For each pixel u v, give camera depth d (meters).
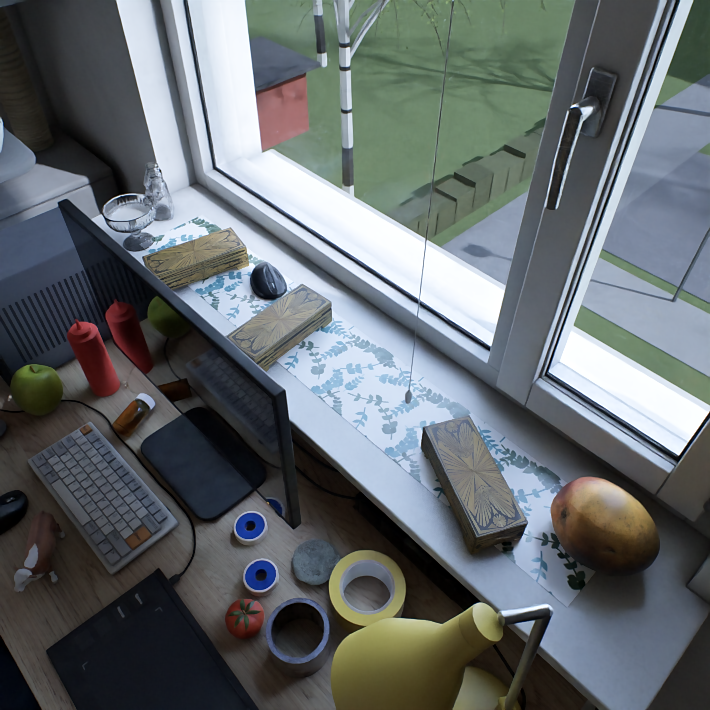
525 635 0.829
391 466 1.004
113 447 1.159
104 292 1.035
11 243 1.181
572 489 0.866
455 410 1.081
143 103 1.361
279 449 0.784
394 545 1.038
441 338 1.151
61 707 0.874
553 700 0.882
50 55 1.612
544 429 1.055
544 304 0.890
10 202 1.522
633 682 0.787
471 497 0.905
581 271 0.848
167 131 1.439
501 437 1.042
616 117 0.674
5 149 1.346
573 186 0.757
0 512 1.043
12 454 1.160
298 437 1.189
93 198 1.646
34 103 1.618
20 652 0.923
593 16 0.659
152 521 1.047
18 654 0.921
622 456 0.933
